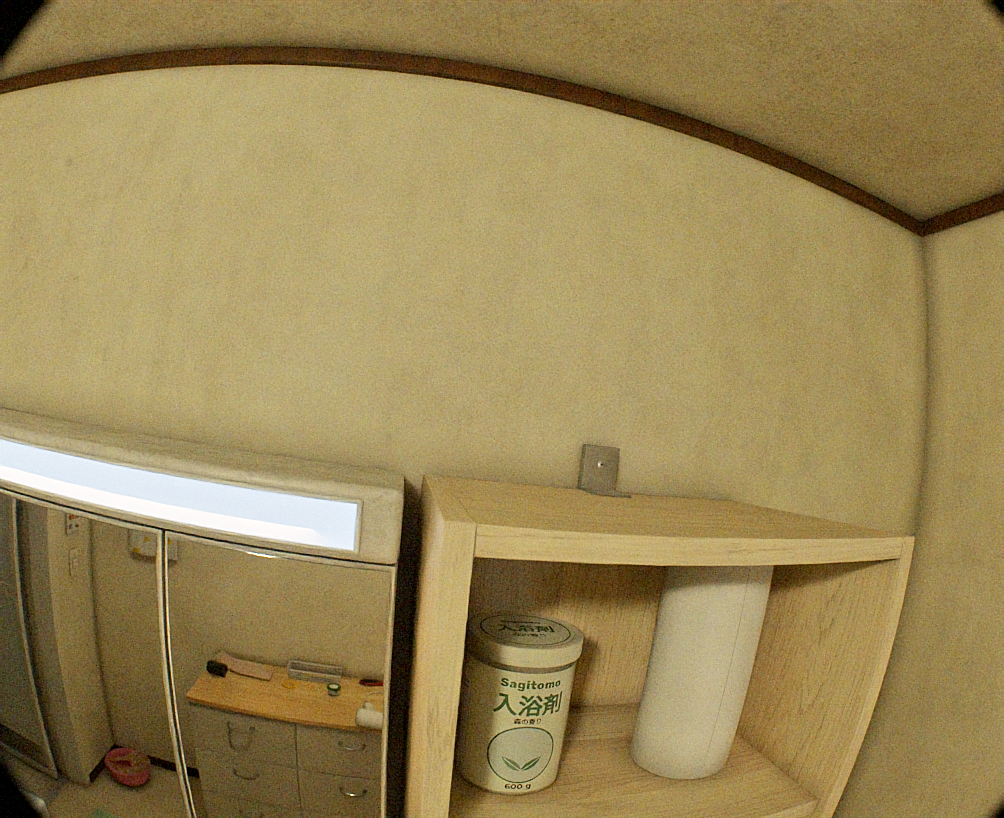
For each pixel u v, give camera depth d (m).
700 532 0.347
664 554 0.319
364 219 0.582
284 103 0.563
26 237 0.484
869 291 0.729
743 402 0.671
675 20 0.468
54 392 0.497
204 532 0.375
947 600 0.639
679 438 0.650
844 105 0.532
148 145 0.524
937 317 0.737
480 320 0.606
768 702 0.487
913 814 0.538
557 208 0.627
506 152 0.617
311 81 0.569
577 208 0.632
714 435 0.661
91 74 0.492
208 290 0.544
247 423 0.552
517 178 0.618
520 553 0.302
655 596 0.619
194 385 0.540
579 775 0.439
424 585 0.396
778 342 0.685
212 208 0.545
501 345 0.610
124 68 0.501
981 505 0.610
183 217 0.537
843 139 0.607
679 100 0.624
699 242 0.664
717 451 0.661
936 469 0.718
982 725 0.488
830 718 0.393
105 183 0.512
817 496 0.695
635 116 0.646
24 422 0.380
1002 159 0.486
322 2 0.471
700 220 0.666
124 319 0.521
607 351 0.634
